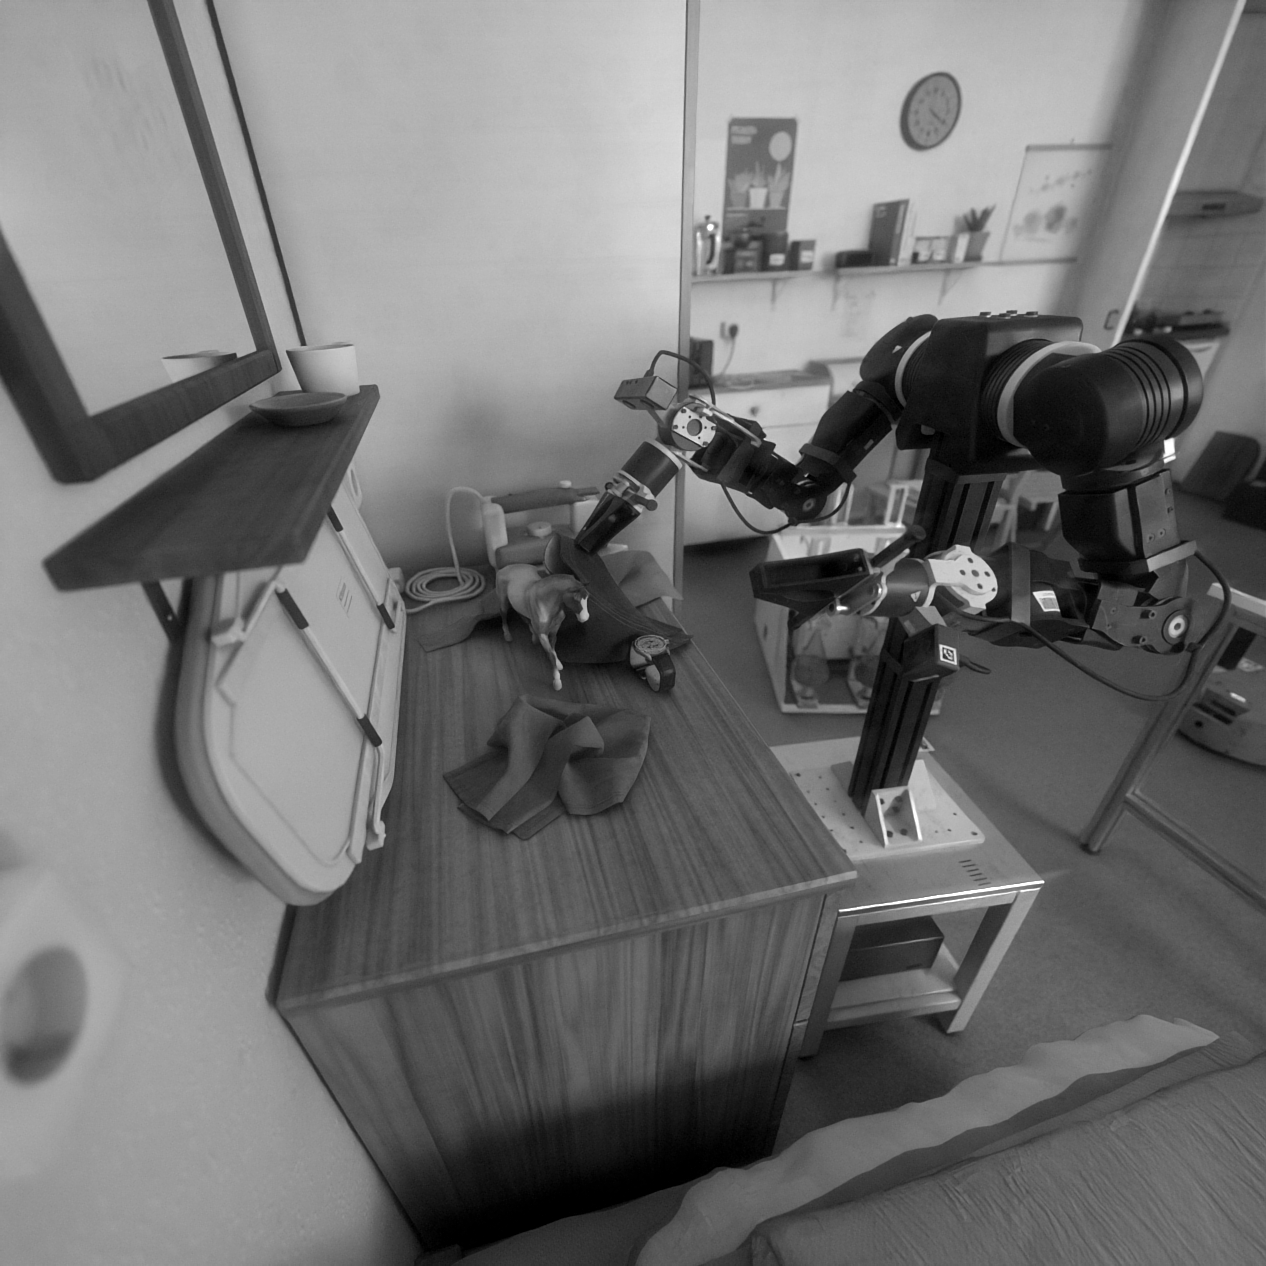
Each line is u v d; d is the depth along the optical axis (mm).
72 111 364
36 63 335
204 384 472
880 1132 593
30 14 337
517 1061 563
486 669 805
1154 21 2558
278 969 482
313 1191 479
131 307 396
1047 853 1514
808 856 530
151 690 369
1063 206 2858
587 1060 591
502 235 873
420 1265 677
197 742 348
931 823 1011
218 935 400
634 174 870
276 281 821
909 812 989
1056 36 2511
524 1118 626
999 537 2439
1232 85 3001
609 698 739
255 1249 383
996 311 3058
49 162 332
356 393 689
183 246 496
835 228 2704
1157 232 2523
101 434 327
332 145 785
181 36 548
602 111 826
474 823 578
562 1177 727
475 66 776
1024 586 561
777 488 811
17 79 316
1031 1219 492
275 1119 437
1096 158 2780
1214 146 3132
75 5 387
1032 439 593
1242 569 2782
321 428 535
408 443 990
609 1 771
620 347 984
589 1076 609
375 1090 536
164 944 342
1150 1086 583
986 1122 595
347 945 477
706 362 2568
